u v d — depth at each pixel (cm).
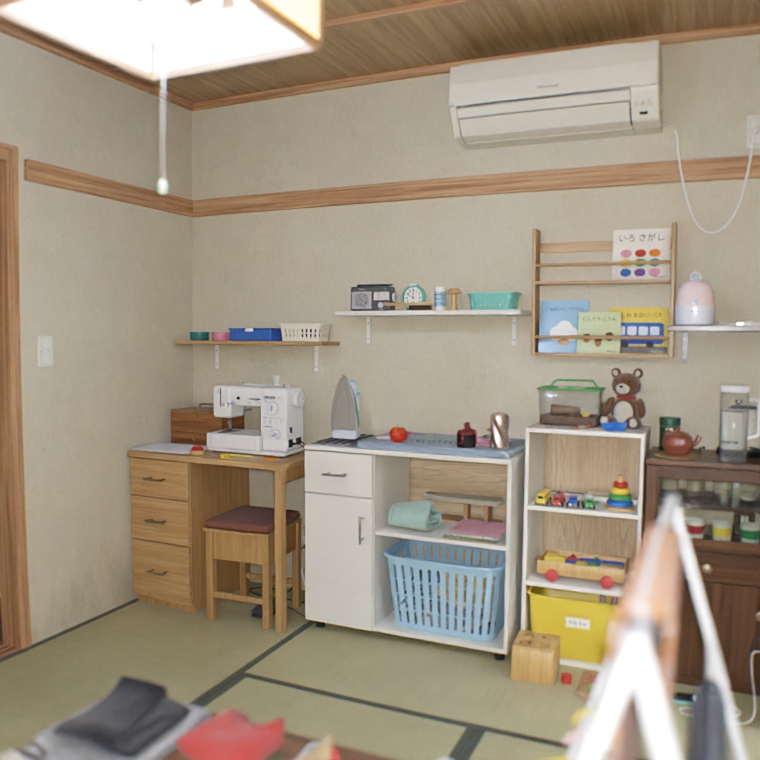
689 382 276.8
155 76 181.6
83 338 304.4
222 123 355.7
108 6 168.3
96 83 304.7
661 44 272.4
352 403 303.7
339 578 296.4
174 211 350.7
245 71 316.4
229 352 361.3
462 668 268.6
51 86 283.5
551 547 298.7
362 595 292.6
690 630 249.5
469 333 311.1
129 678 165.8
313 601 302.0
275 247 347.3
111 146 314.4
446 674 263.7
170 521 319.7
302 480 348.5
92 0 163.7
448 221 312.0
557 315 293.4
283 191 343.8
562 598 269.8
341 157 330.7
